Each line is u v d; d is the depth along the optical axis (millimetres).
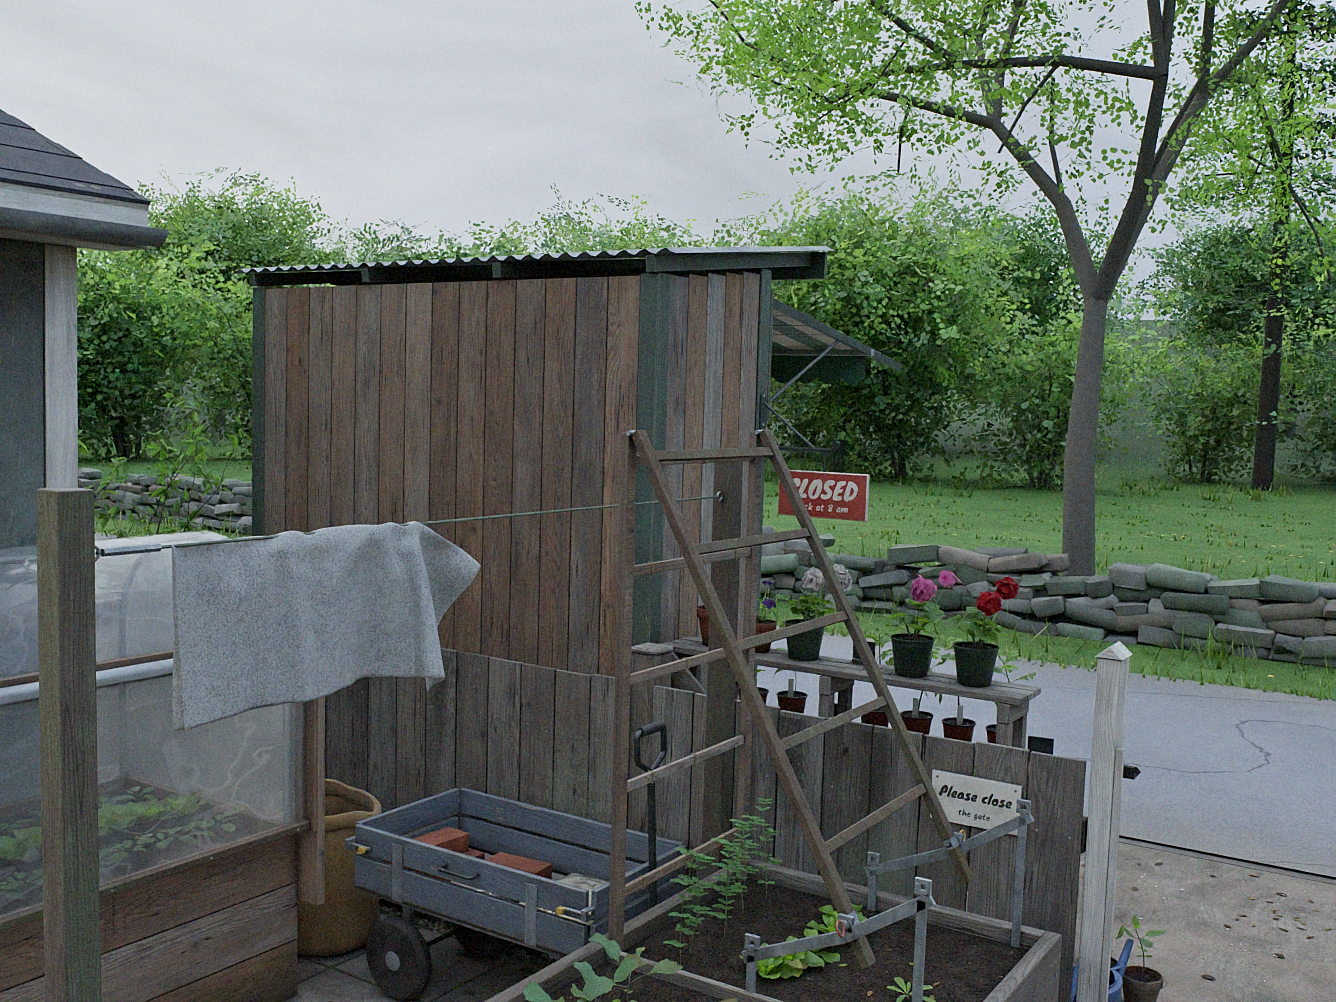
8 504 3893
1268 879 5034
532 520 4281
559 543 4225
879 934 3166
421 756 4391
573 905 3389
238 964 3644
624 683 2955
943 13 10775
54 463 4002
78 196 3810
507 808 4109
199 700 2106
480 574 4419
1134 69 11283
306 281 5154
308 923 4067
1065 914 3205
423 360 4512
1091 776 3168
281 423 4932
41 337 3945
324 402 4795
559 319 4177
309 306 4818
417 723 4393
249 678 2197
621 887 3002
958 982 2907
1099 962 3179
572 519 4190
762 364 4540
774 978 2867
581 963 2743
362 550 2384
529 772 4132
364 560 2400
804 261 4759
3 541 3878
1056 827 3207
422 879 3684
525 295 4248
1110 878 3154
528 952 4214
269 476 4985
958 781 3332
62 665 1874
